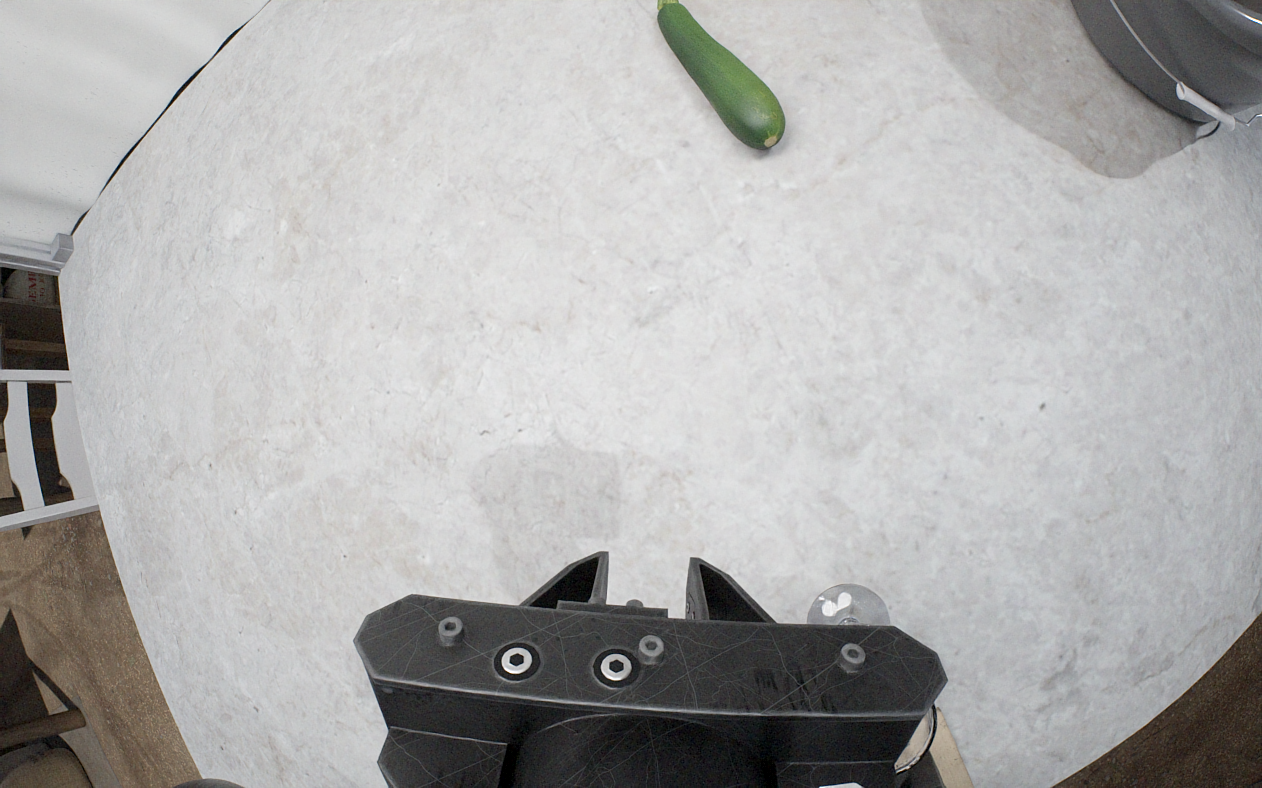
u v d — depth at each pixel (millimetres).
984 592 460
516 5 604
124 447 776
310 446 661
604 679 99
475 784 109
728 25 537
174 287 748
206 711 717
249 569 688
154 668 755
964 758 455
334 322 656
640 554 546
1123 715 411
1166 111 412
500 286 596
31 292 1951
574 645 105
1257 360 381
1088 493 437
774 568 512
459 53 622
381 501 629
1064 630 437
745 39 532
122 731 2071
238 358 701
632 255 558
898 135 491
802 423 510
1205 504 400
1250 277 383
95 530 2086
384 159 645
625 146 563
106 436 794
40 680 2415
